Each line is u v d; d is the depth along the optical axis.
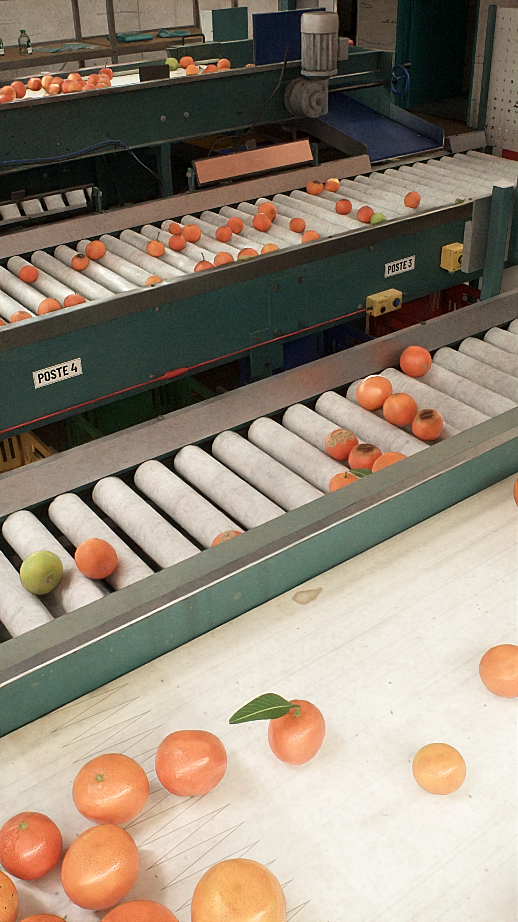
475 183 3.217
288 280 2.517
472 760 0.711
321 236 2.723
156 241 2.594
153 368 2.370
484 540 0.955
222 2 7.138
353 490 0.950
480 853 0.640
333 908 0.608
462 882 0.621
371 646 0.824
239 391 1.504
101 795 0.643
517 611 0.858
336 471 1.390
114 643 0.782
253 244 2.654
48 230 2.669
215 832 0.661
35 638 0.770
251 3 7.297
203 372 4.088
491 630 0.837
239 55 4.002
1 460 2.584
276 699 0.692
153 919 0.547
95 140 3.079
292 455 1.452
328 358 1.604
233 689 0.783
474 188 3.139
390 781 0.696
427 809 0.673
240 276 2.412
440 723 0.744
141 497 1.486
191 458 1.437
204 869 0.635
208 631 0.852
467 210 2.851
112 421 2.765
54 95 2.911
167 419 1.430
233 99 3.338
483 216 1.762
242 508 1.329
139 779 0.657
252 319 2.504
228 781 0.700
